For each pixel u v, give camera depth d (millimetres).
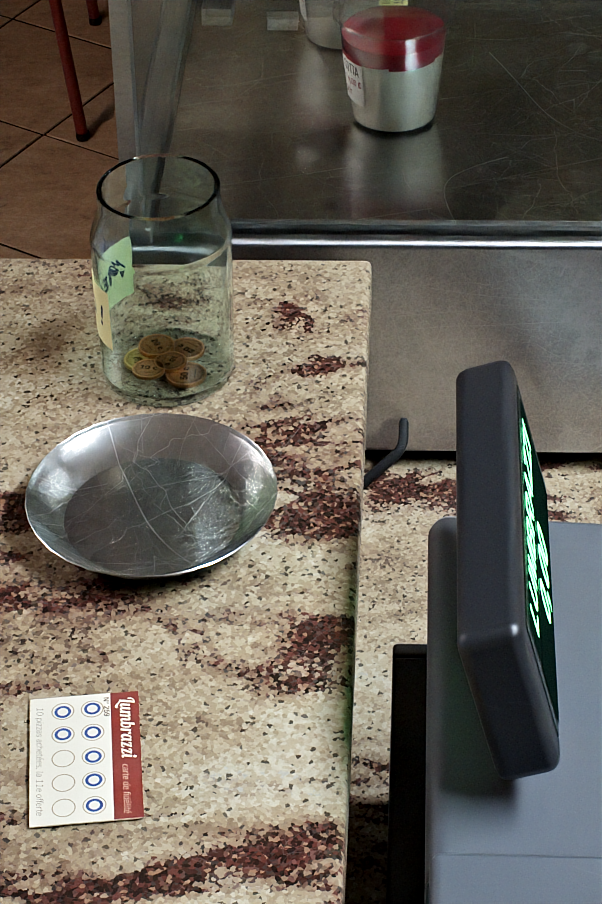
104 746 1171
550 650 1150
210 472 1341
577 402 1653
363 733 1483
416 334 1631
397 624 1564
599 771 1160
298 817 1133
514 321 1622
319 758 1164
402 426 1665
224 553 1269
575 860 1092
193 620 1248
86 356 1442
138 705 1194
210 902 1092
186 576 1276
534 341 1629
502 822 1132
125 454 1352
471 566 1119
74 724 1184
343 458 1355
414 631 1558
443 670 1217
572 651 1229
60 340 1456
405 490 1676
